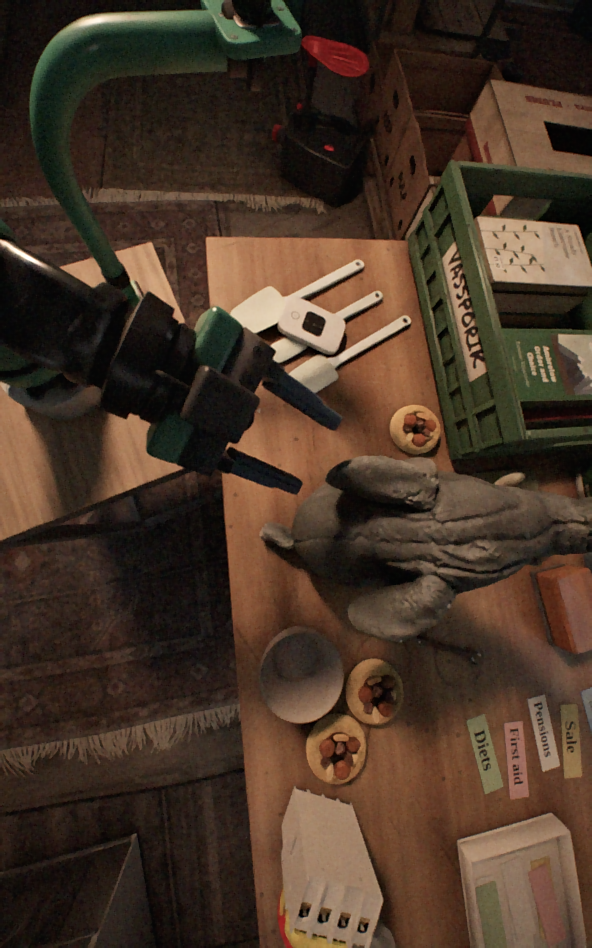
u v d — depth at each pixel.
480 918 0.317
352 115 1.481
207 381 0.106
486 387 0.326
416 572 0.188
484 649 0.368
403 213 1.120
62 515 0.397
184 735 0.977
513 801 0.344
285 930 0.250
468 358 0.348
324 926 0.232
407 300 0.435
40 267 0.082
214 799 0.954
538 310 0.409
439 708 0.351
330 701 0.299
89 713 0.954
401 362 0.418
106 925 0.692
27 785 0.906
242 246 0.419
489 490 0.176
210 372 0.105
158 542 1.058
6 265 0.082
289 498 0.371
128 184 1.271
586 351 0.364
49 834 0.889
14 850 0.872
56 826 0.894
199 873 0.916
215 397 0.110
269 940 0.296
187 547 1.066
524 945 0.316
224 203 1.311
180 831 0.929
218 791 0.958
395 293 0.435
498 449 0.328
